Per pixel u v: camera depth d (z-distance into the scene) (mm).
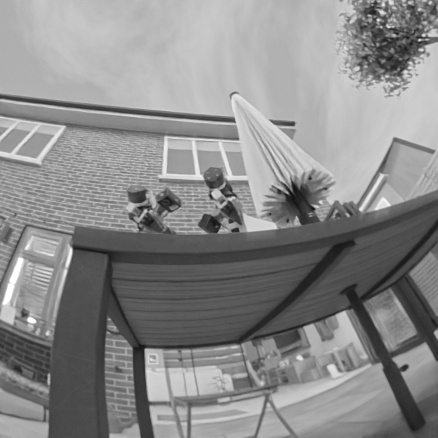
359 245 381
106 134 4428
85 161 3535
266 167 1034
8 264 1503
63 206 2571
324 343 2150
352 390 504
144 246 253
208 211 3107
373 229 334
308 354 2240
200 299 358
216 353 723
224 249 270
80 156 3617
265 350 3556
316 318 702
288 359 2688
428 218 460
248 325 521
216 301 373
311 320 700
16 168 2872
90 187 3038
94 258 221
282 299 438
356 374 887
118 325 378
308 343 2446
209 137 5096
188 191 3428
